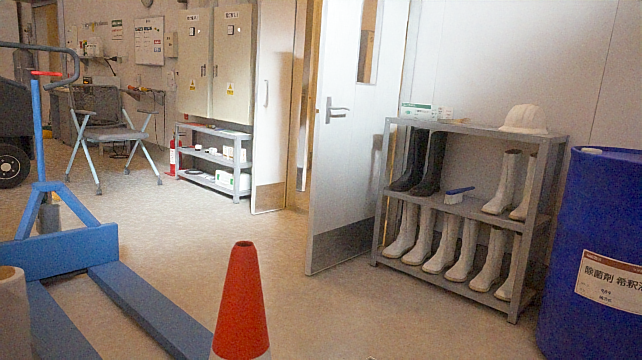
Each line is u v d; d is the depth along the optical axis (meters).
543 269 2.458
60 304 2.112
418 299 2.431
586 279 1.740
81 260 2.290
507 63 2.471
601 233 1.681
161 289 2.330
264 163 3.671
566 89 2.281
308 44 4.307
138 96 5.741
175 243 2.973
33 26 8.442
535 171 2.074
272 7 3.401
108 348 1.807
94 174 3.984
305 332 2.028
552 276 1.931
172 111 5.181
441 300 2.439
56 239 2.178
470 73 2.626
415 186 2.603
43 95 8.744
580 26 2.205
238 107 3.946
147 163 5.477
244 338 0.877
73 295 2.203
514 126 2.193
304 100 4.429
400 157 3.026
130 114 5.996
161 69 5.251
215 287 2.396
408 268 2.646
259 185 3.681
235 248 0.872
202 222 3.437
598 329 1.719
